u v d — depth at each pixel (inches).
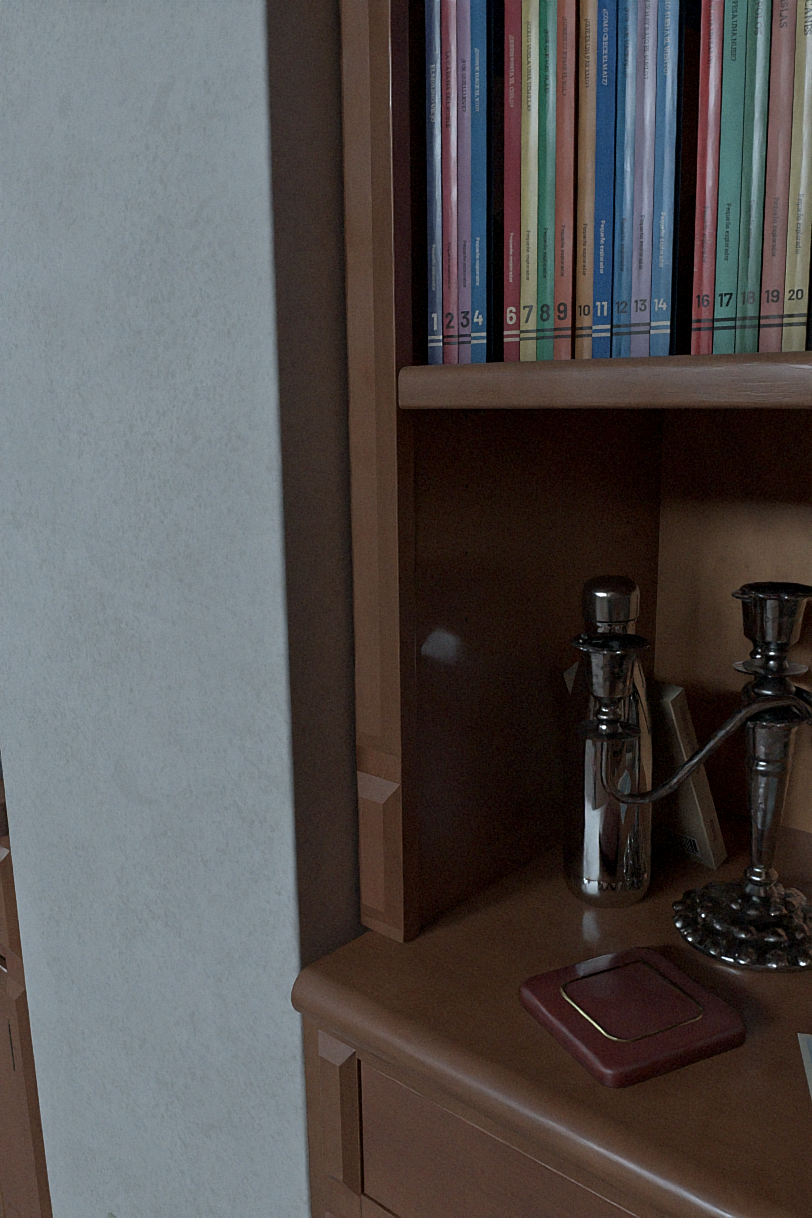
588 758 29.84
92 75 28.56
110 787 34.08
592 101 22.16
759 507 35.50
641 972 26.52
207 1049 32.69
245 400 26.33
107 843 34.84
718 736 27.27
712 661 37.63
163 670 30.83
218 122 25.35
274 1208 31.62
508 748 32.34
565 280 23.16
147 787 32.51
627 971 26.58
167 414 28.66
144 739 32.17
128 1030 36.07
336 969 27.83
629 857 30.30
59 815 36.88
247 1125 31.86
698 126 20.61
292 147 24.90
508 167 23.73
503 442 30.12
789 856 34.27
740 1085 22.77
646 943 28.93
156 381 28.76
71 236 30.50
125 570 31.35
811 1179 19.88
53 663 35.35
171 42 26.07
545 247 23.39
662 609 38.68
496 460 29.97
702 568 37.31
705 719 38.20
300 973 27.80
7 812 39.79
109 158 28.62
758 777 28.07
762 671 27.38
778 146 19.62
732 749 37.65
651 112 21.23
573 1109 22.16
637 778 29.84
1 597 37.20
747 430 35.35
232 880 30.18
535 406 23.37
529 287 23.87
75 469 32.38
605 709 26.56
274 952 29.35
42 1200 43.67
